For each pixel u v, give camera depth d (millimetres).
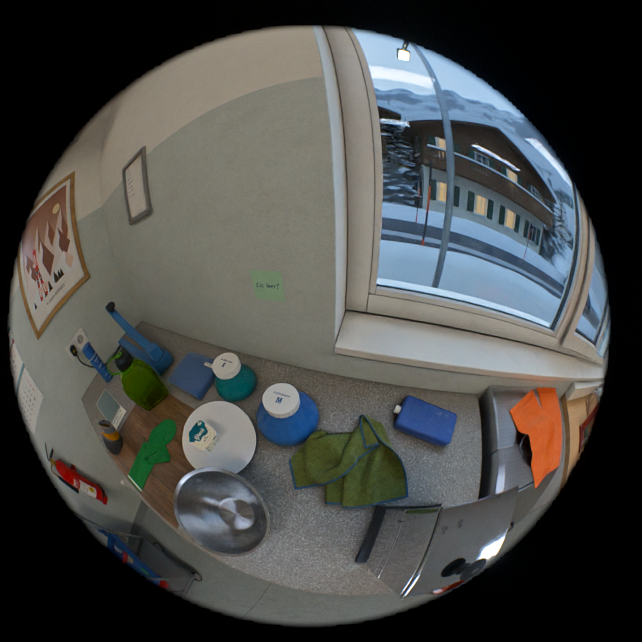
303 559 182
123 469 271
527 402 296
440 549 53
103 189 335
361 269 483
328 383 540
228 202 330
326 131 202
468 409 406
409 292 489
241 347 631
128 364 369
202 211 356
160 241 447
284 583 115
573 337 196
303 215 315
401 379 498
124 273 636
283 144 233
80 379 432
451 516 84
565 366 231
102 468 397
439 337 464
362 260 466
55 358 272
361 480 326
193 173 294
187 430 413
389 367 483
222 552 138
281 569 155
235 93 149
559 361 266
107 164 243
